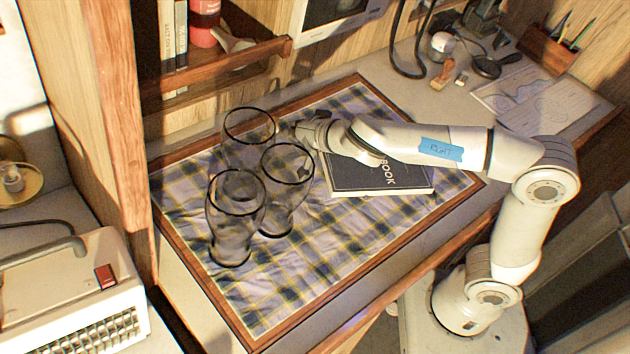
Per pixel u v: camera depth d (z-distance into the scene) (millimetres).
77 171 763
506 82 1258
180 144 927
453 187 991
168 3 767
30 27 579
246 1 977
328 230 865
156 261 708
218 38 989
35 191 652
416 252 873
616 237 859
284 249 823
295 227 856
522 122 1160
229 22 1060
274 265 801
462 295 951
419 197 956
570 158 672
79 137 634
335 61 1150
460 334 1002
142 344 685
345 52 1151
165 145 918
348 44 1135
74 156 726
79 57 466
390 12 1157
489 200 988
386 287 816
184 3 793
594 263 901
